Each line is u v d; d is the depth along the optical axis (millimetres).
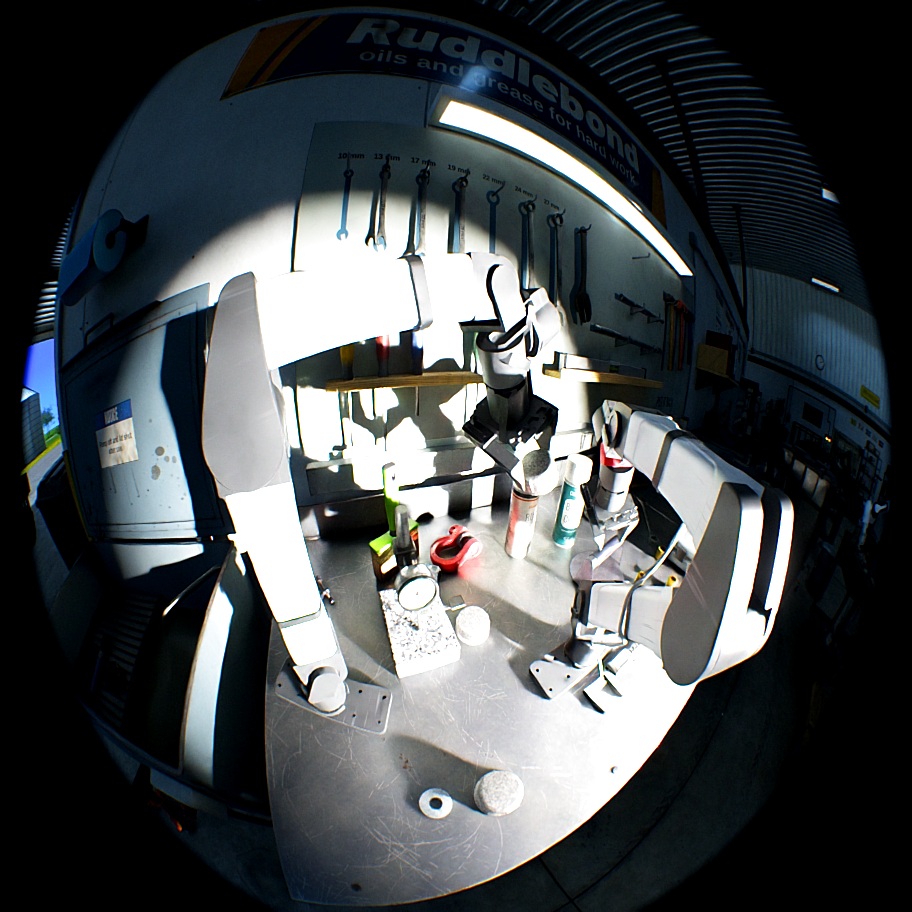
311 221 404
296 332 146
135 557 311
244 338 114
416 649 351
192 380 372
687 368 1252
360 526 656
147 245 190
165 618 248
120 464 270
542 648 387
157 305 269
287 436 200
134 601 276
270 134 265
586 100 476
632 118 538
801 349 2202
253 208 339
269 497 159
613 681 295
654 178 729
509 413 326
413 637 371
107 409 217
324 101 281
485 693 320
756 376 4263
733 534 84
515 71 372
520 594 504
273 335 134
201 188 231
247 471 135
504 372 282
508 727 267
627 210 642
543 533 685
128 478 293
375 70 276
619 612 238
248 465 135
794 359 2580
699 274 1138
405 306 193
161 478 362
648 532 654
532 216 559
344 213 427
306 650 208
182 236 257
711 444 1296
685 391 1313
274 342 136
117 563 258
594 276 735
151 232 182
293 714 236
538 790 174
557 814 135
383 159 406
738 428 2143
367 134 362
